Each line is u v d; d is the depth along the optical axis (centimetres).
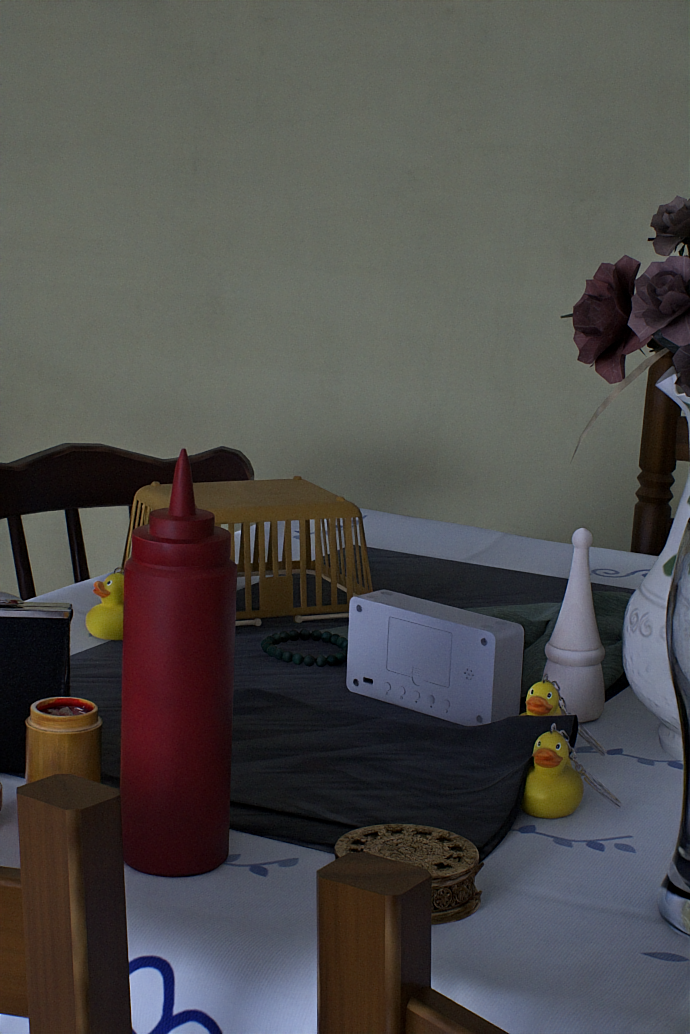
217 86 245.7
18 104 253.4
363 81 240.5
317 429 250.7
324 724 123.7
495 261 240.3
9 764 113.9
